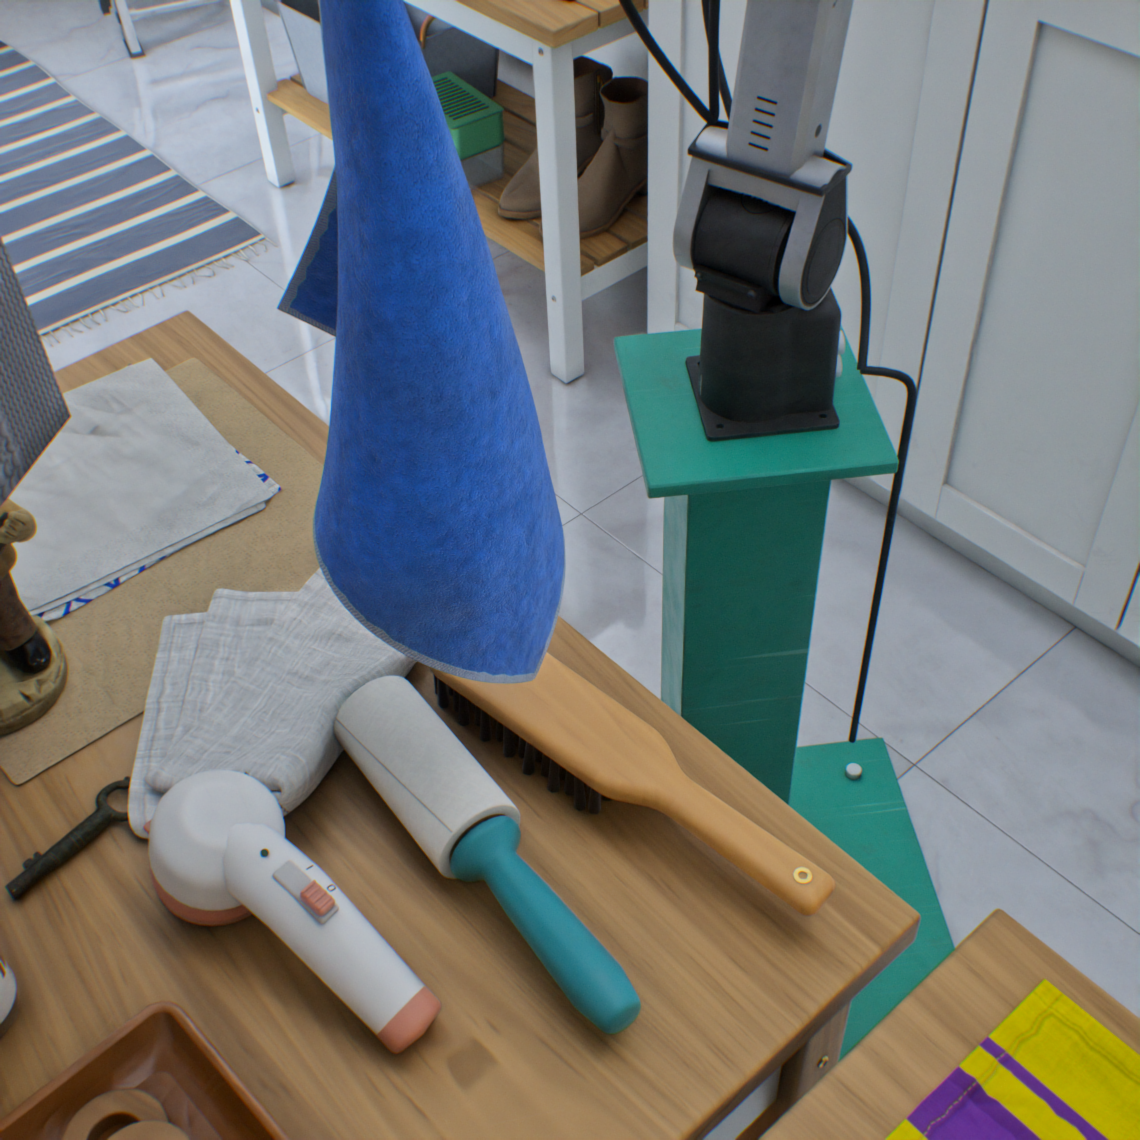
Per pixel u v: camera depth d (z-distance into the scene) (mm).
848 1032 1436
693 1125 585
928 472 1827
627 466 2089
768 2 779
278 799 672
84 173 2762
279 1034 620
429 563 561
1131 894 1549
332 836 693
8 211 2670
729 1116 711
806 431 929
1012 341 1618
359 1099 598
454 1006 626
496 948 646
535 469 577
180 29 3227
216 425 924
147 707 753
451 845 646
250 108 2939
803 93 792
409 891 669
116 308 2427
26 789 720
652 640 1842
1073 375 1574
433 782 657
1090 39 1355
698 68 1794
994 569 1896
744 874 669
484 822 645
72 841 686
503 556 579
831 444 920
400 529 551
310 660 761
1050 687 1760
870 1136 578
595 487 2059
